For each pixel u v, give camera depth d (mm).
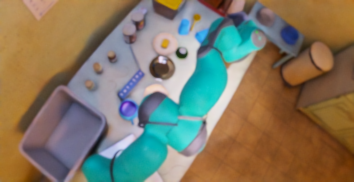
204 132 553
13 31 599
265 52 2169
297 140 1939
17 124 902
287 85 2044
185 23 1159
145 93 1110
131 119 1025
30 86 860
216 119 1132
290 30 1793
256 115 1959
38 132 877
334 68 1680
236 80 1210
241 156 1834
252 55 1271
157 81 1151
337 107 1523
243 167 1808
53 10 727
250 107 1974
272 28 1785
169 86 1152
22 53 702
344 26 1472
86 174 628
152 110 537
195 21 1256
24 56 721
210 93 531
